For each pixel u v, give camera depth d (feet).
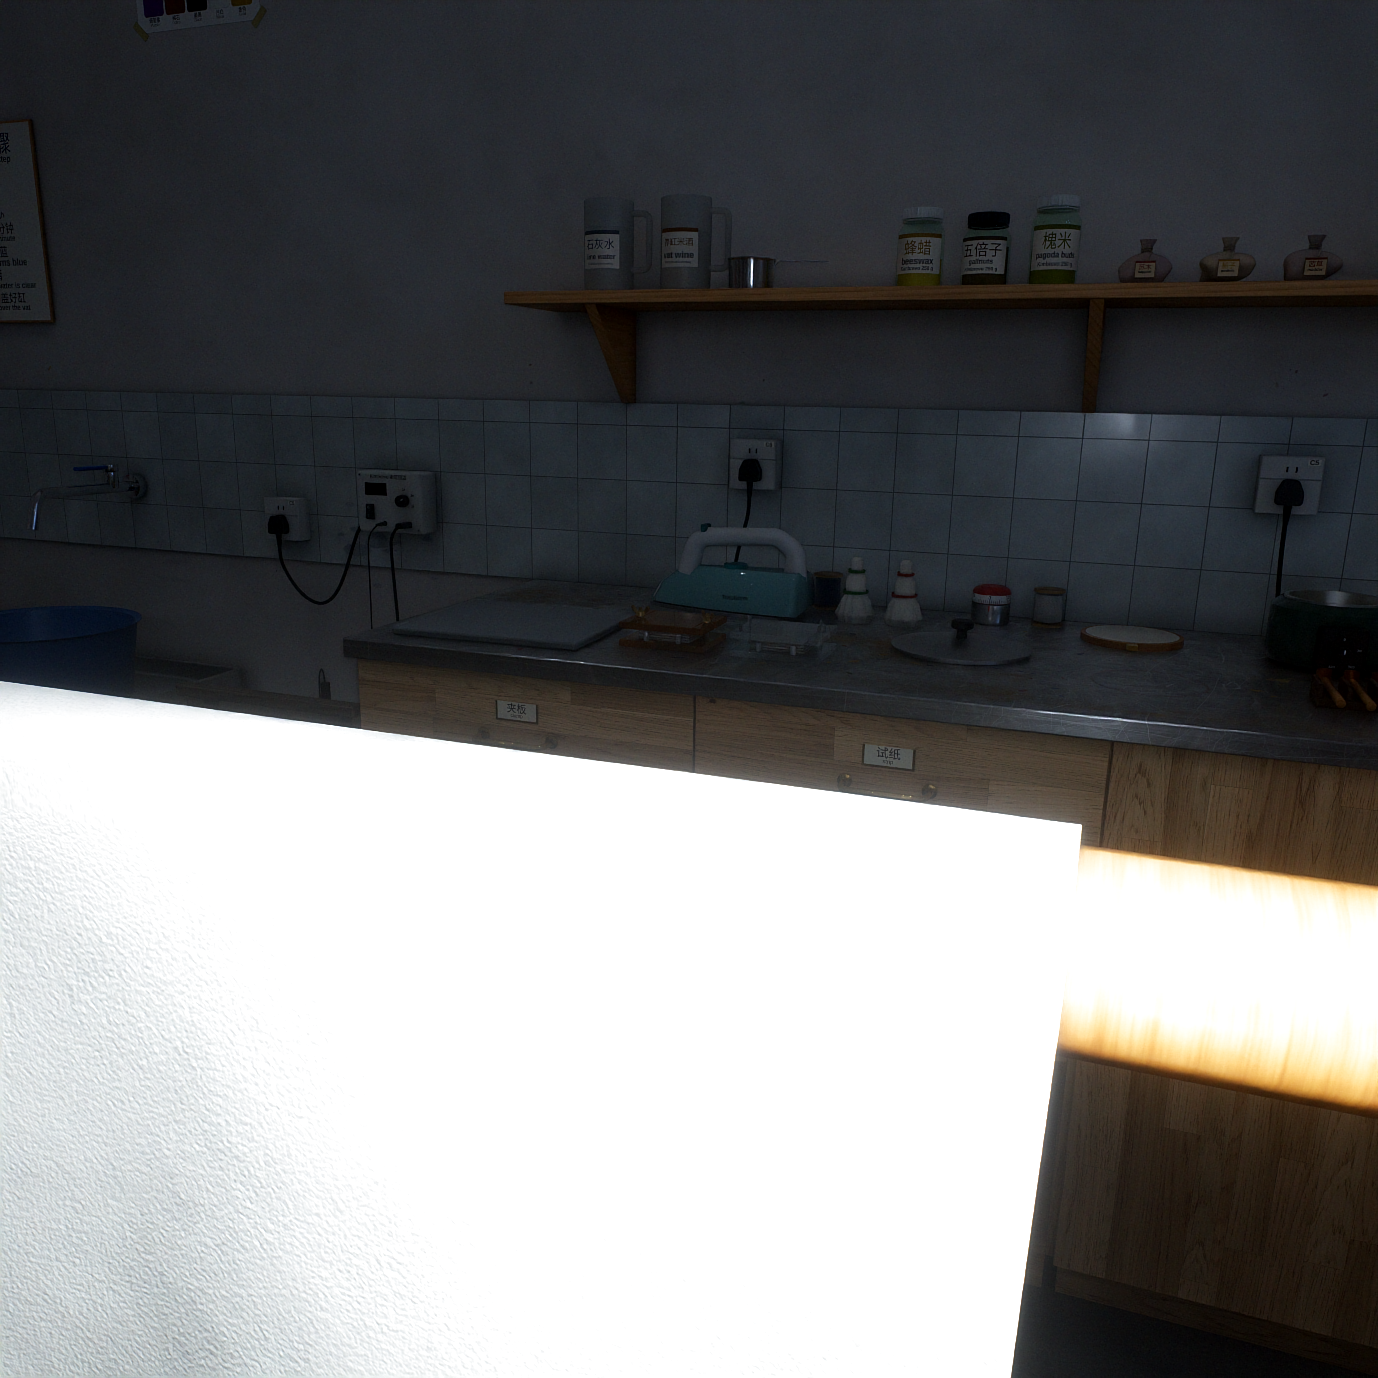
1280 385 5.744
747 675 4.975
